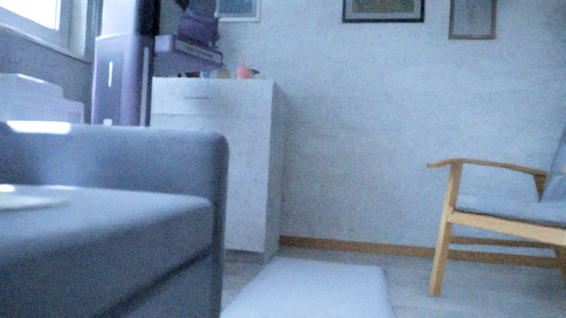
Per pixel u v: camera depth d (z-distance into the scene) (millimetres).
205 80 2326
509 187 2594
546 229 1417
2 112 1499
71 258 534
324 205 2778
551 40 2576
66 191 941
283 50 2850
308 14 2828
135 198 864
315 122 2802
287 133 2831
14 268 447
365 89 2753
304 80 2821
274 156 2387
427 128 2683
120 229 655
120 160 1164
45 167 1201
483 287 2023
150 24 1725
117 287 644
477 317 1595
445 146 2662
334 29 2797
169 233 817
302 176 2807
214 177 1121
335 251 2696
